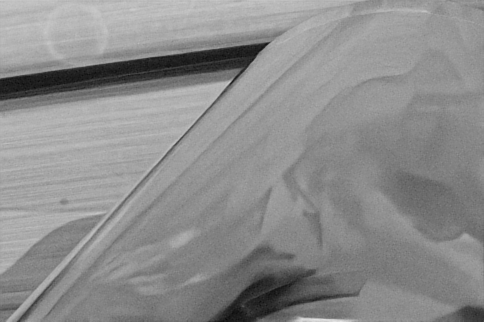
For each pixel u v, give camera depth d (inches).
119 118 8.06
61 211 8.23
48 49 7.90
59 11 7.82
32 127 8.06
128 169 8.16
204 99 8.05
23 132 8.06
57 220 8.25
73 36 7.87
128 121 8.06
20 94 8.48
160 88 8.13
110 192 8.20
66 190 8.18
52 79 8.88
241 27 7.92
